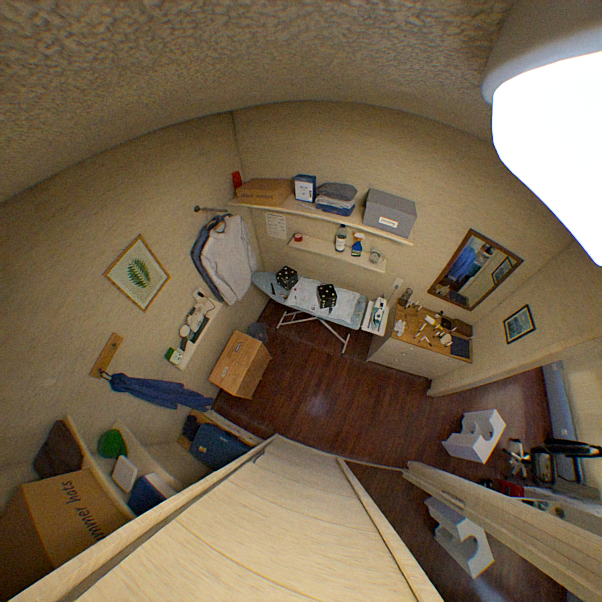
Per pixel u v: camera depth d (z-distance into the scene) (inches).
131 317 30.11
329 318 66.29
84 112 2.62
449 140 22.34
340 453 66.30
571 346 16.73
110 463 19.17
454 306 59.27
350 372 88.52
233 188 49.24
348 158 36.50
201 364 62.27
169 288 40.37
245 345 71.12
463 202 31.37
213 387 73.86
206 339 62.45
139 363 33.79
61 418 13.57
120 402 27.41
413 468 53.88
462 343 57.88
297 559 8.34
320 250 59.19
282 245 72.51
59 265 13.04
